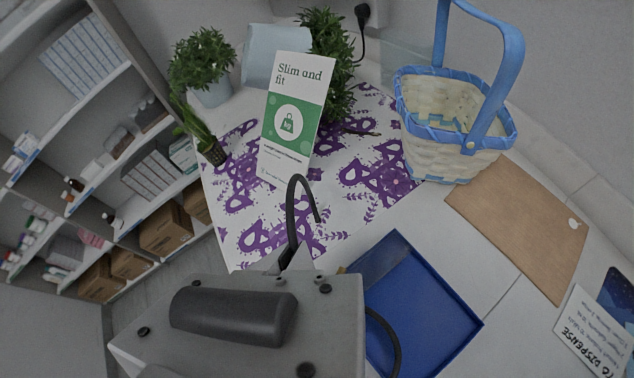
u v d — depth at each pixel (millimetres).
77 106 472
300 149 302
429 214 284
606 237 182
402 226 284
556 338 152
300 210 328
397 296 233
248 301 74
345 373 51
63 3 280
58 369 612
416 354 193
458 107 315
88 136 719
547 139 233
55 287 849
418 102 338
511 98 270
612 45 101
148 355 56
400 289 236
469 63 306
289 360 58
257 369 54
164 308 87
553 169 243
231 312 71
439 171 261
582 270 177
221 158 408
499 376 157
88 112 656
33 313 644
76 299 974
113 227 990
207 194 388
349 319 73
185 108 301
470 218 262
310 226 311
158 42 685
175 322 73
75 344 802
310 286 99
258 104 514
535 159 271
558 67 170
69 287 960
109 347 57
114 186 980
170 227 1169
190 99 657
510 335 177
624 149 133
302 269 133
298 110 282
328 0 509
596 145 167
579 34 125
